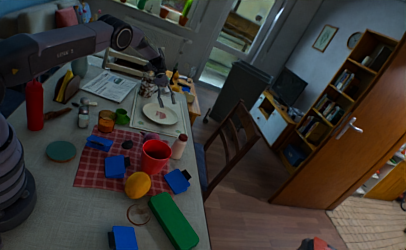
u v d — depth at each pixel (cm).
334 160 176.7
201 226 67.2
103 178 66.2
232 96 251.2
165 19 293.5
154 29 299.6
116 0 272.4
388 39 182.8
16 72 33.1
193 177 83.8
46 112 77.7
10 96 114.4
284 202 205.5
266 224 179.6
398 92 140.7
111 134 83.9
